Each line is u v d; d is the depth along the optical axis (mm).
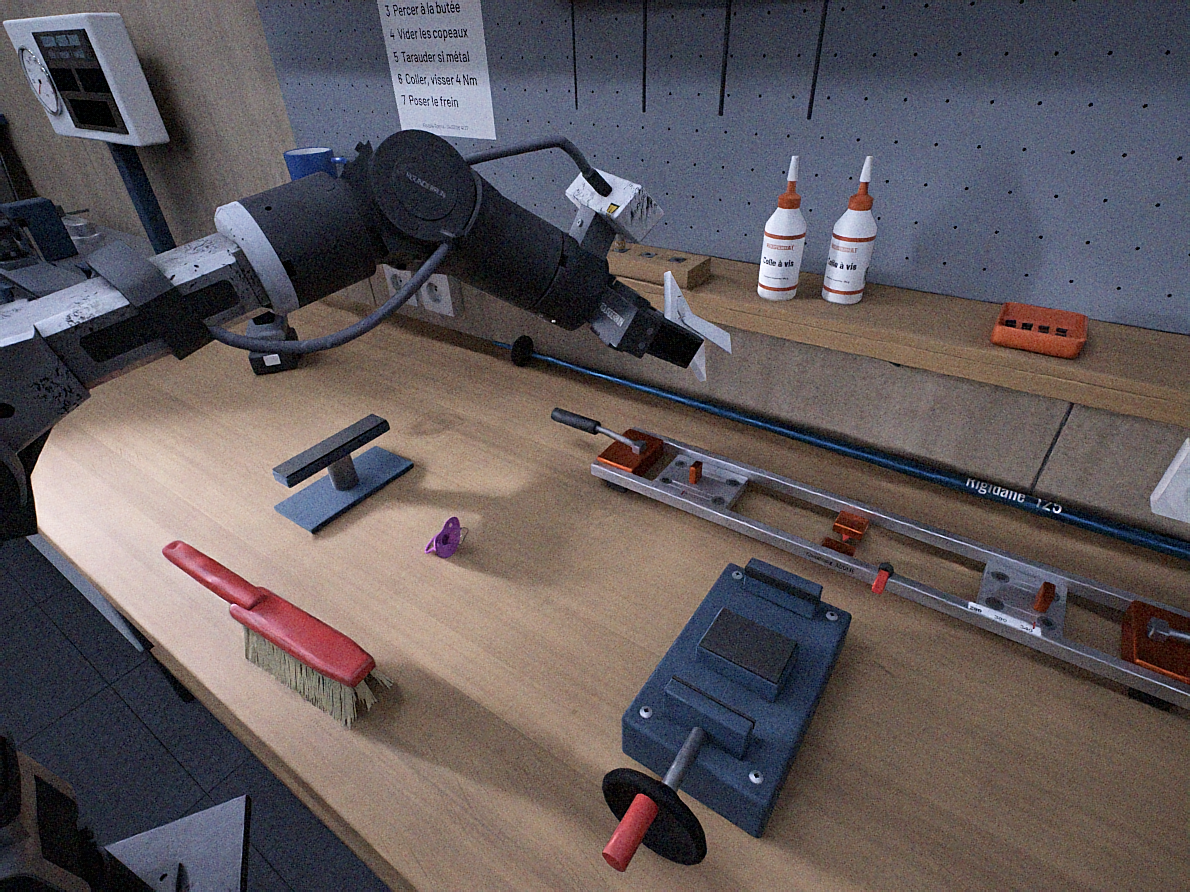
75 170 1905
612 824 457
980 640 578
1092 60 522
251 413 972
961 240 641
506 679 561
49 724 1529
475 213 340
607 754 501
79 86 1348
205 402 1007
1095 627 586
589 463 831
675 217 813
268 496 796
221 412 978
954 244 646
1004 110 571
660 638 593
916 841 441
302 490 791
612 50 753
